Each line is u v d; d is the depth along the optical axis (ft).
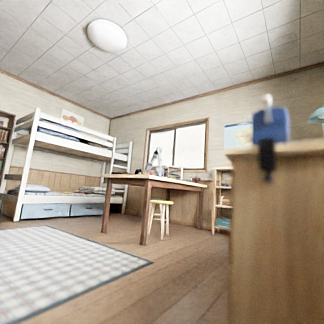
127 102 13.714
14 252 4.869
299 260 1.626
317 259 1.560
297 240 1.658
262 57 8.358
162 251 5.939
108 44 7.921
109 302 3.091
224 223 8.860
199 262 5.228
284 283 1.658
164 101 13.128
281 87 9.228
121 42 7.847
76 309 2.853
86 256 4.977
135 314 2.843
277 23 6.698
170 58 8.865
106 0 6.348
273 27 6.865
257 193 1.910
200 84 10.770
